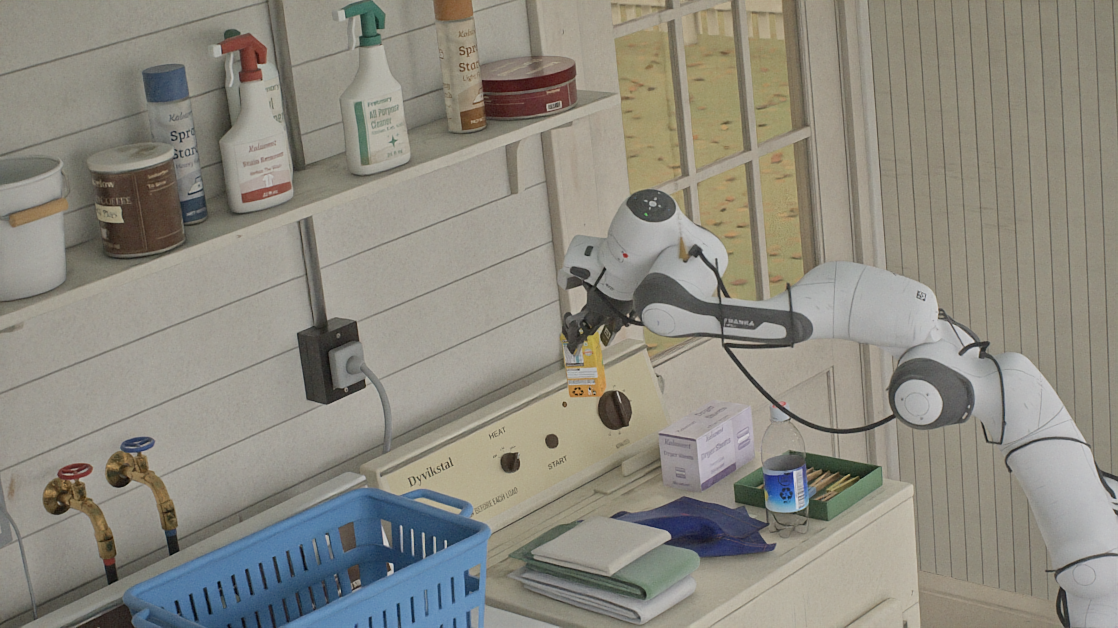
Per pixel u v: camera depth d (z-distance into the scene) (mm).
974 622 5096
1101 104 4512
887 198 4938
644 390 4120
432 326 3984
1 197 3065
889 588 3805
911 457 5105
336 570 3432
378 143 3587
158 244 3271
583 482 3971
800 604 3609
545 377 4004
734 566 3581
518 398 3914
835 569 3673
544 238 4177
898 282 3174
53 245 3142
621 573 3434
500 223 4083
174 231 3289
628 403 4059
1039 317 4763
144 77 3357
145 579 3332
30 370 3349
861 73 4848
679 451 3882
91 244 3372
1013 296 4792
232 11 3556
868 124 4877
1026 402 3125
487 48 4002
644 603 3414
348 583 3449
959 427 4990
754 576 3538
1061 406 3154
